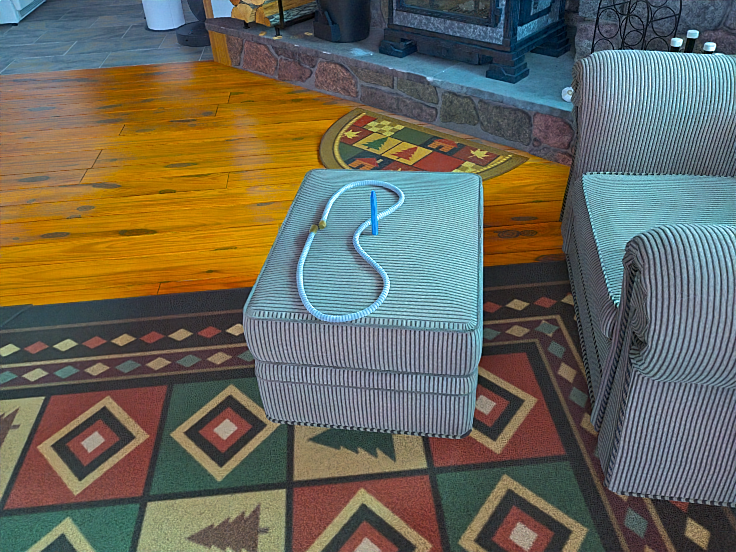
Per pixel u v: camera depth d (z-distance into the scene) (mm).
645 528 1324
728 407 1187
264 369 1418
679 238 1035
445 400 1385
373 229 1485
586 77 1718
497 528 1339
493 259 2114
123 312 1971
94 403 1675
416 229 1512
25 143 3034
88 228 2391
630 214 1584
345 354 1336
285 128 3032
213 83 3563
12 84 3706
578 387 1640
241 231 2324
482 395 1634
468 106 2784
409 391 1383
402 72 2919
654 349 1029
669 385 1183
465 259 1438
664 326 1003
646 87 1673
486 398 1625
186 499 1430
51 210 2512
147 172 2734
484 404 1610
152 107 3322
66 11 4998
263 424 1592
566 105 2505
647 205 1609
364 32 3273
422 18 2862
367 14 3232
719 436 1218
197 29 4147
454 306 1304
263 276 1434
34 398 1699
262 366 1418
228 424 1597
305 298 1330
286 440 1549
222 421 1606
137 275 2136
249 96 3381
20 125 3212
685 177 1713
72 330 1914
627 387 1220
